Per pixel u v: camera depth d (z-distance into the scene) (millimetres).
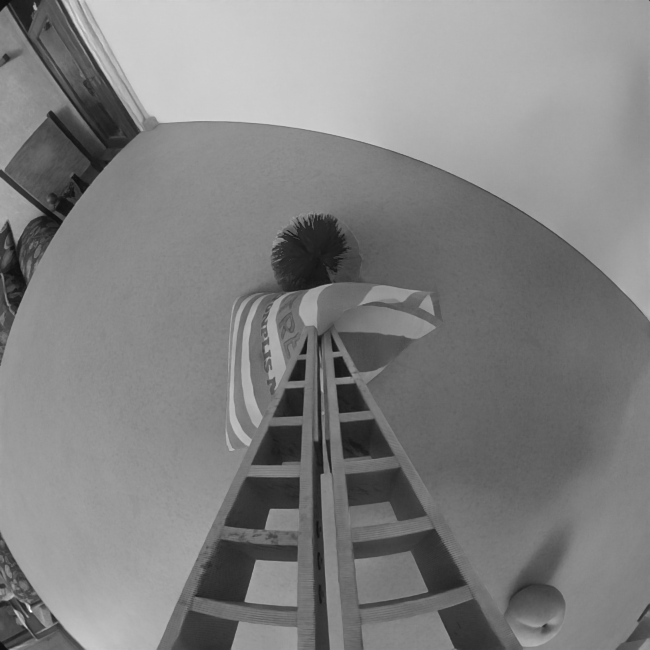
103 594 131
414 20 113
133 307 253
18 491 170
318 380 76
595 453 170
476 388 209
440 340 224
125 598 137
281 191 284
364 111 254
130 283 264
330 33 157
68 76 347
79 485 190
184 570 164
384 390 215
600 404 186
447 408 206
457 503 180
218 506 190
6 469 181
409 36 134
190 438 210
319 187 282
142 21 123
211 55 210
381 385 216
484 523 170
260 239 264
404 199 271
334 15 132
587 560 120
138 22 123
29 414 218
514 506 171
